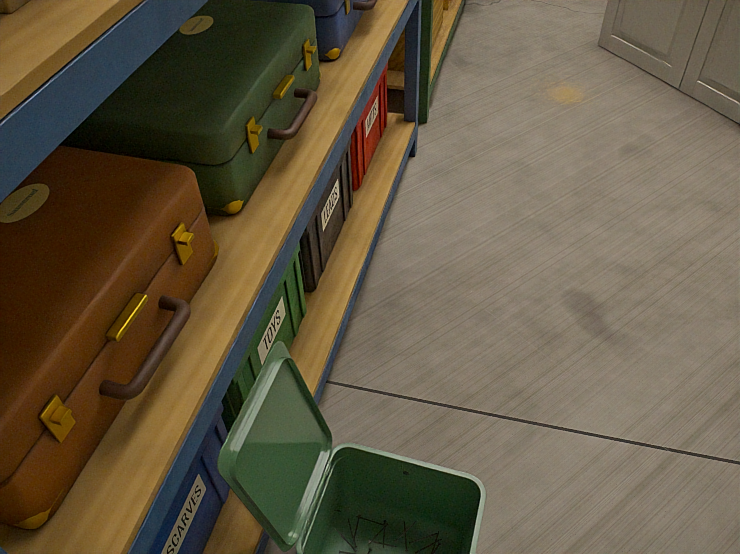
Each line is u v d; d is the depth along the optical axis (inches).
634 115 77.77
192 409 26.34
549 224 64.16
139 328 26.47
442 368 52.25
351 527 43.02
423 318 56.04
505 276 59.29
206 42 37.74
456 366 52.34
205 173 32.81
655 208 65.44
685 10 76.55
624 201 66.35
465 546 39.24
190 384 27.22
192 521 35.20
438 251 61.89
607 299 56.92
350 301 52.05
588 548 41.68
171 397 26.78
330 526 42.36
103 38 16.74
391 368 52.40
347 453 39.92
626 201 66.34
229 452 29.12
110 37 17.01
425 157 72.74
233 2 41.76
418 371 52.11
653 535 42.09
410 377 51.72
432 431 48.22
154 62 36.20
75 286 23.85
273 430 32.76
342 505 43.70
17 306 23.21
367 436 48.09
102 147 33.36
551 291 57.81
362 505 43.74
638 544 41.72
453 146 74.10
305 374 46.51
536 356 52.79
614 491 44.38
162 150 32.41
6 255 25.18
